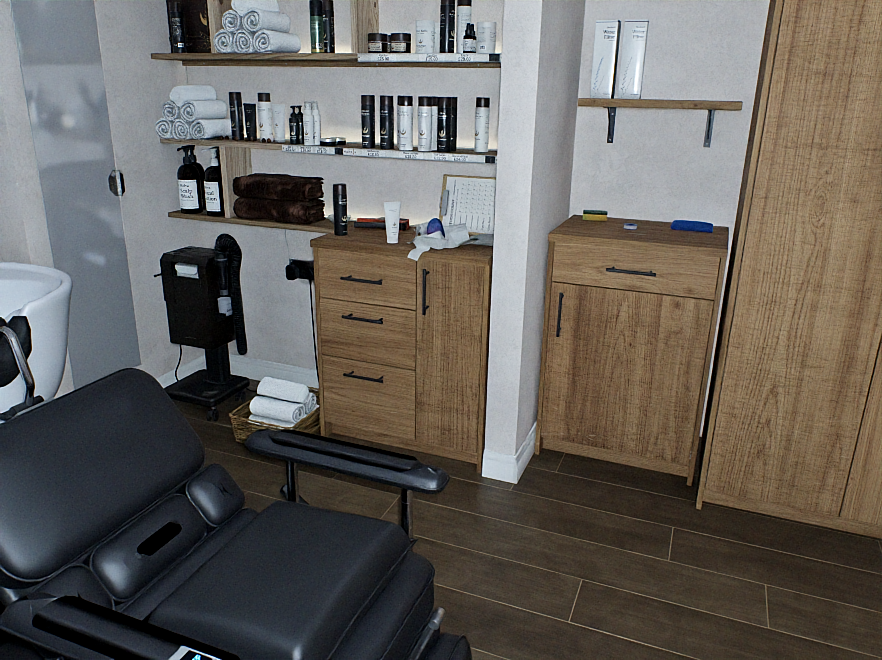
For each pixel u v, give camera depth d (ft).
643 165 8.899
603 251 8.003
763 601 6.537
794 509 7.757
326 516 4.337
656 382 8.224
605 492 8.271
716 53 8.225
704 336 7.859
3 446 3.904
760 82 7.112
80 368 9.081
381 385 8.801
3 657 4.762
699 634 6.123
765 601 6.538
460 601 6.466
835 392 7.052
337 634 3.595
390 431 8.960
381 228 9.247
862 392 6.957
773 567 7.011
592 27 8.646
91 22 8.531
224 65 9.744
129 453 4.447
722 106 7.782
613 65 8.262
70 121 8.446
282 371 11.002
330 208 9.862
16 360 4.283
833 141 6.418
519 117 7.166
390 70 8.933
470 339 8.136
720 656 5.888
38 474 3.960
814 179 6.566
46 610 3.269
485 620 6.240
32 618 3.222
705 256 7.602
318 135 9.095
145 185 9.685
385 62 8.855
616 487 8.380
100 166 8.943
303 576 3.777
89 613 3.259
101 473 4.239
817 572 6.950
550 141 7.864
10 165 7.861
